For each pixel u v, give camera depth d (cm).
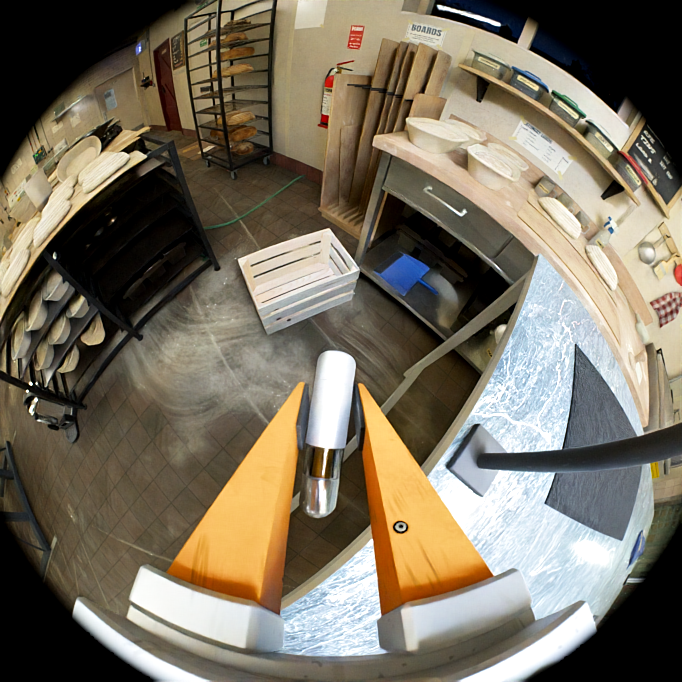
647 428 36.1
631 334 48.2
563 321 31.8
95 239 63.2
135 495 78.2
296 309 111.8
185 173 172.1
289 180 172.8
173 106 177.2
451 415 117.1
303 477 8.8
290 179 173.6
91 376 94.7
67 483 63.3
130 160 44.9
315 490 8.2
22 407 63.5
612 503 18.9
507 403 24.5
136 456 86.6
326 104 92.0
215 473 92.7
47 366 56.8
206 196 157.5
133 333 101.1
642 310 52.3
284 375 114.3
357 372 119.5
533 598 13.2
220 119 119.8
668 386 35.6
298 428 8.4
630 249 46.1
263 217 151.7
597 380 28.3
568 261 48.4
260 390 110.1
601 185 41.9
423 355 127.5
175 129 231.3
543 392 25.8
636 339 48.9
